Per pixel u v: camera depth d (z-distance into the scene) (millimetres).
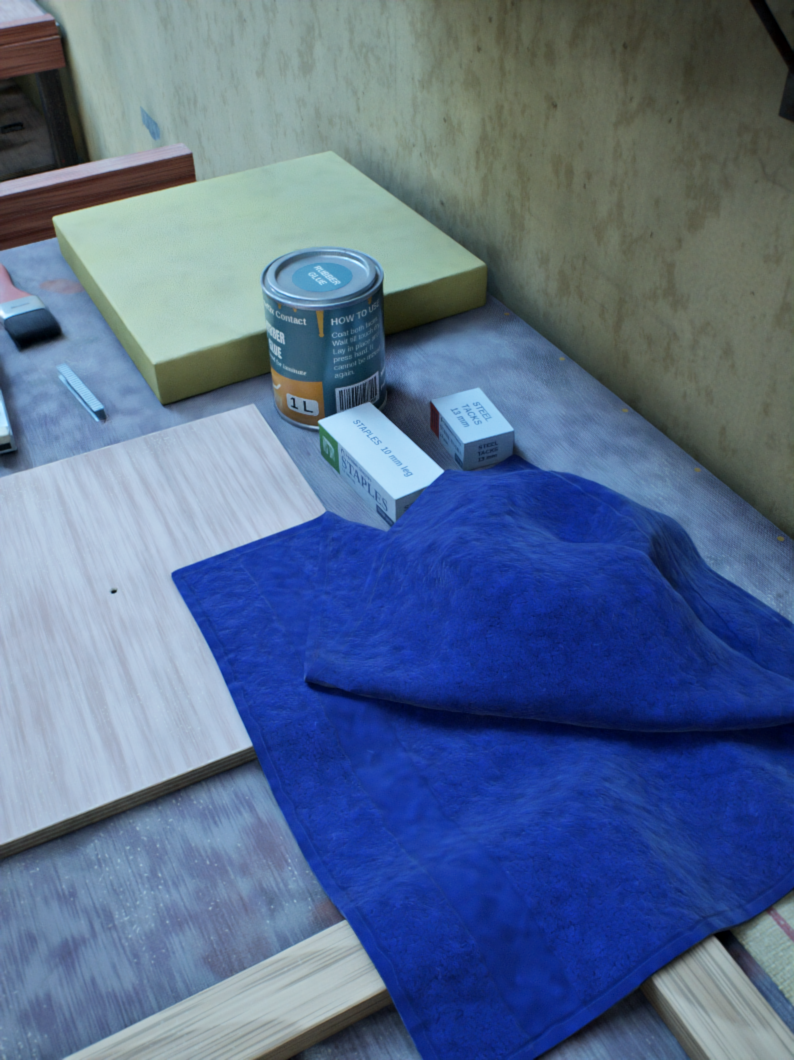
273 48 1425
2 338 1043
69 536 789
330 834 602
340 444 835
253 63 1514
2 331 1053
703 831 597
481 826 594
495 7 922
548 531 727
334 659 670
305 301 827
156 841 606
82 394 940
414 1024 508
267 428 889
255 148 1634
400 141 1180
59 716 658
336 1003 508
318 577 739
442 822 604
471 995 519
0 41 2072
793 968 537
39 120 3222
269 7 1387
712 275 791
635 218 851
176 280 1023
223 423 896
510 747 645
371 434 843
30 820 600
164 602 734
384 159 1233
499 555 673
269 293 836
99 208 1158
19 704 666
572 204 923
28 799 611
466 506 724
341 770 635
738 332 787
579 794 593
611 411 925
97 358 1009
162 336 942
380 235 1089
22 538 788
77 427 922
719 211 759
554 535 726
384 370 916
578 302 969
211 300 991
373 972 520
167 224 1121
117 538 786
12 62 2099
